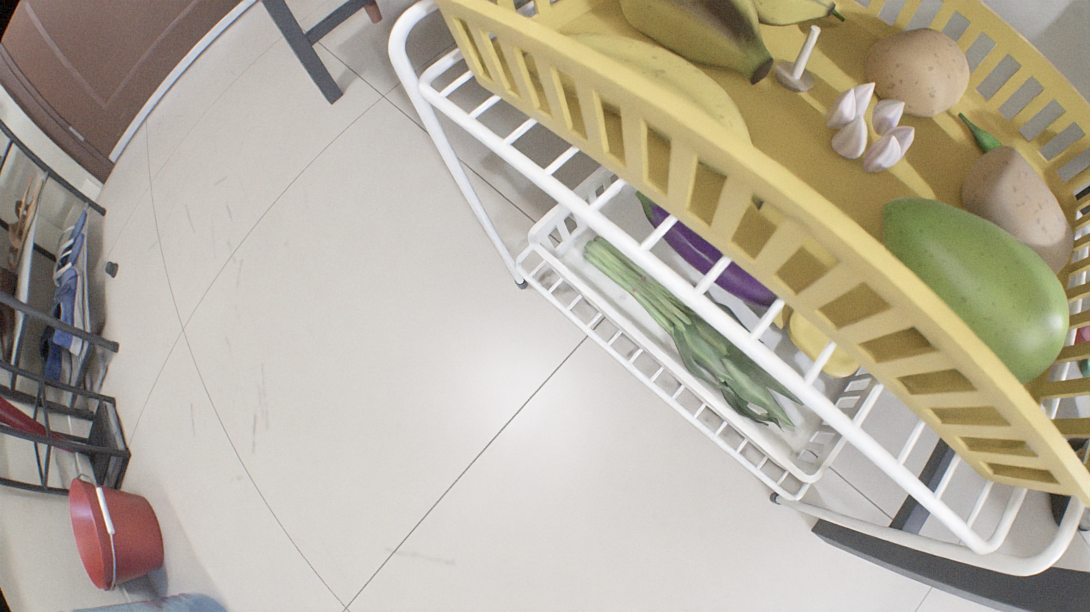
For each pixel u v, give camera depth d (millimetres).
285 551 421
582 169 608
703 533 482
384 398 501
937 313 104
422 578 439
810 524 489
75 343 324
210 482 429
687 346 434
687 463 505
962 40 198
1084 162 334
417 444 488
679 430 516
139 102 574
